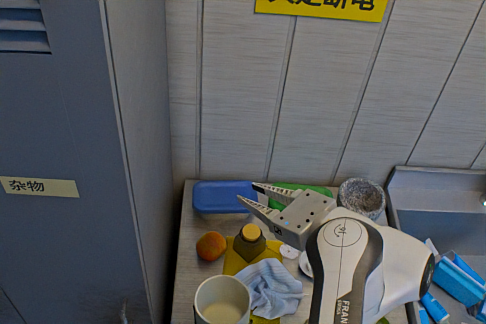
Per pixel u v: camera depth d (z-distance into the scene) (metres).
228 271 1.187
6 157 0.624
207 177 1.368
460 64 1.052
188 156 1.301
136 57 0.666
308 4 0.942
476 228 1.390
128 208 0.709
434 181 1.342
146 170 0.833
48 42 0.490
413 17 0.964
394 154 1.287
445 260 1.385
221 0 0.943
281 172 1.349
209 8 0.957
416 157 1.295
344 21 0.976
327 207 0.806
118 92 0.562
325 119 1.191
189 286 1.156
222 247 1.166
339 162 1.320
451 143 1.251
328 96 1.133
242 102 1.151
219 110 1.171
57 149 0.611
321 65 1.064
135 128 0.696
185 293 1.143
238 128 1.218
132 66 0.641
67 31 0.475
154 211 0.978
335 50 1.032
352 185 1.302
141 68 0.715
